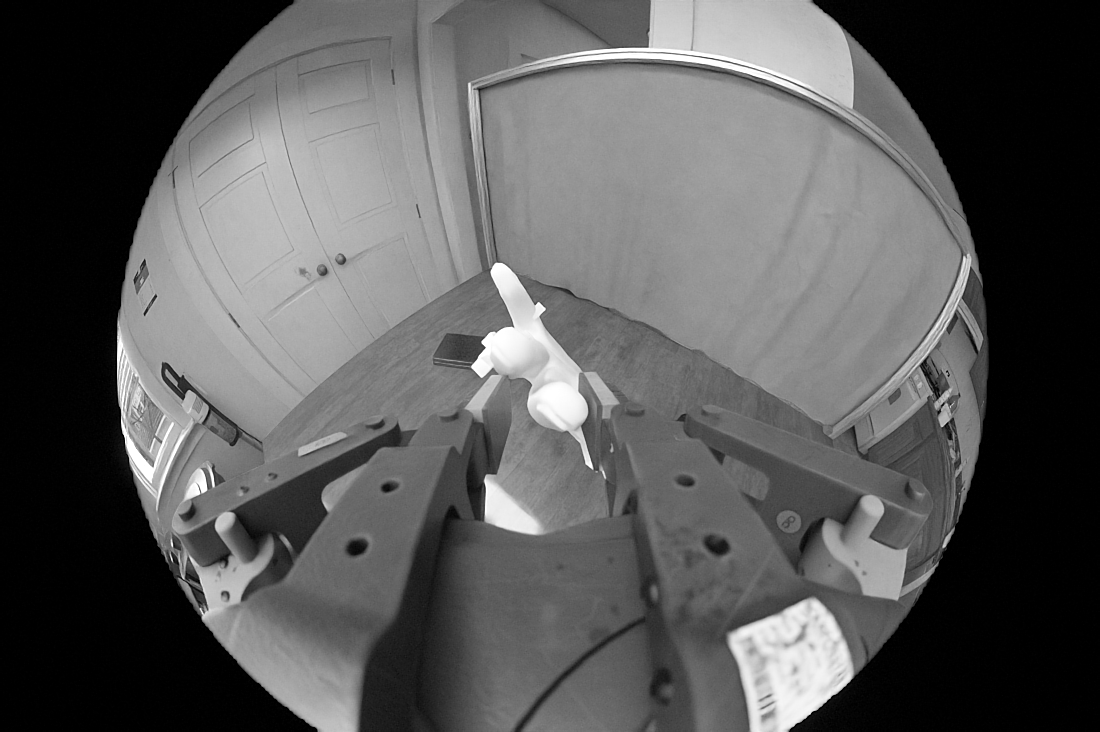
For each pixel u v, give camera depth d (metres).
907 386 0.534
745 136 0.288
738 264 0.491
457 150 0.951
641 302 0.770
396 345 0.732
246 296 0.506
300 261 0.692
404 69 0.513
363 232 0.906
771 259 0.419
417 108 0.715
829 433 0.465
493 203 0.868
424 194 1.058
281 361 0.761
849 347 0.355
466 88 0.822
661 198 0.515
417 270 1.310
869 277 0.240
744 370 0.635
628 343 0.749
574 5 0.578
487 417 0.060
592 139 0.501
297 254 0.668
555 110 0.486
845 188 0.192
